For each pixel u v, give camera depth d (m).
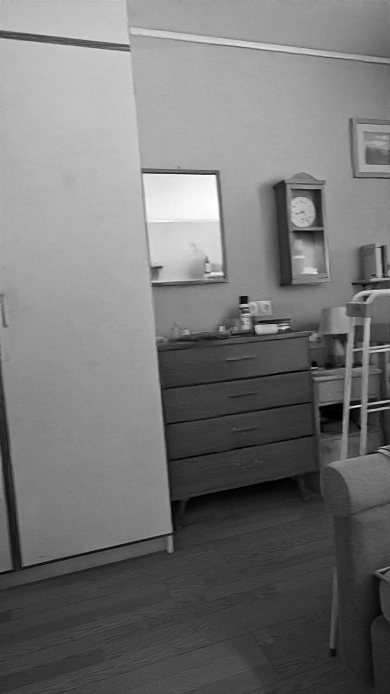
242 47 2.517
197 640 1.339
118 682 1.206
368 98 2.790
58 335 1.685
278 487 2.478
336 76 2.715
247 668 1.217
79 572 1.773
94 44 1.700
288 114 2.623
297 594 1.519
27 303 1.648
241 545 1.878
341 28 2.475
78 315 1.705
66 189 1.680
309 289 2.698
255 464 2.079
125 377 1.767
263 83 2.569
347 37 2.560
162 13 2.236
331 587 1.542
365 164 2.776
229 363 2.072
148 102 2.369
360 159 2.765
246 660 1.245
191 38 2.413
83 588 1.660
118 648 1.334
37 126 1.643
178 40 2.410
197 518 2.171
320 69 2.680
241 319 2.483
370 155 2.786
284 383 2.163
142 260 1.775
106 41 1.710
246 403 2.104
